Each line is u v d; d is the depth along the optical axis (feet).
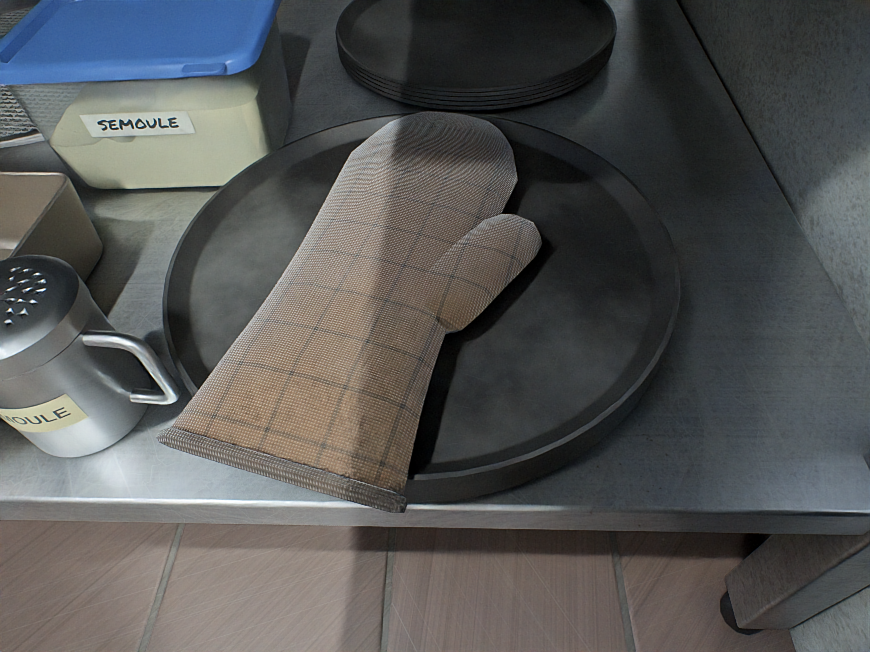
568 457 1.002
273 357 0.998
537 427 1.008
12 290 0.929
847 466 1.021
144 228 1.509
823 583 1.197
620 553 1.742
